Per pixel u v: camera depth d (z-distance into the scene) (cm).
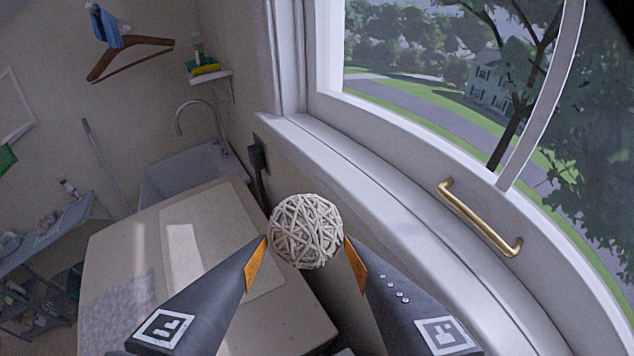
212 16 52.3
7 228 67.3
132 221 65.7
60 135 69.4
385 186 23.3
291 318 42.5
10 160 42.2
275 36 28.0
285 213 16.9
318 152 28.9
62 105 61.0
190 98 101.5
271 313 43.5
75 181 90.4
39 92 47.5
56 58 43.7
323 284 61.6
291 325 41.5
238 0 31.3
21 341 91.2
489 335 11.0
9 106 37.8
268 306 44.6
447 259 16.2
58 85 53.2
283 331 40.7
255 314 43.4
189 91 98.4
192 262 52.8
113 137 90.9
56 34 35.6
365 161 27.0
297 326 41.2
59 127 66.5
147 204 97.2
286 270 50.5
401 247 18.1
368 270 11.6
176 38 74.0
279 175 58.4
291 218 16.5
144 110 91.9
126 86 77.4
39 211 82.0
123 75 72.6
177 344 5.7
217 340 7.7
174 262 52.9
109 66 65.0
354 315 47.8
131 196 120.9
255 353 37.6
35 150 62.6
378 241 26.2
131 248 57.2
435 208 20.5
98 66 50.6
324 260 17.4
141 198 91.8
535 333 9.5
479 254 16.0
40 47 33.7
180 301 8.0
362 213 22.0
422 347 5.4
